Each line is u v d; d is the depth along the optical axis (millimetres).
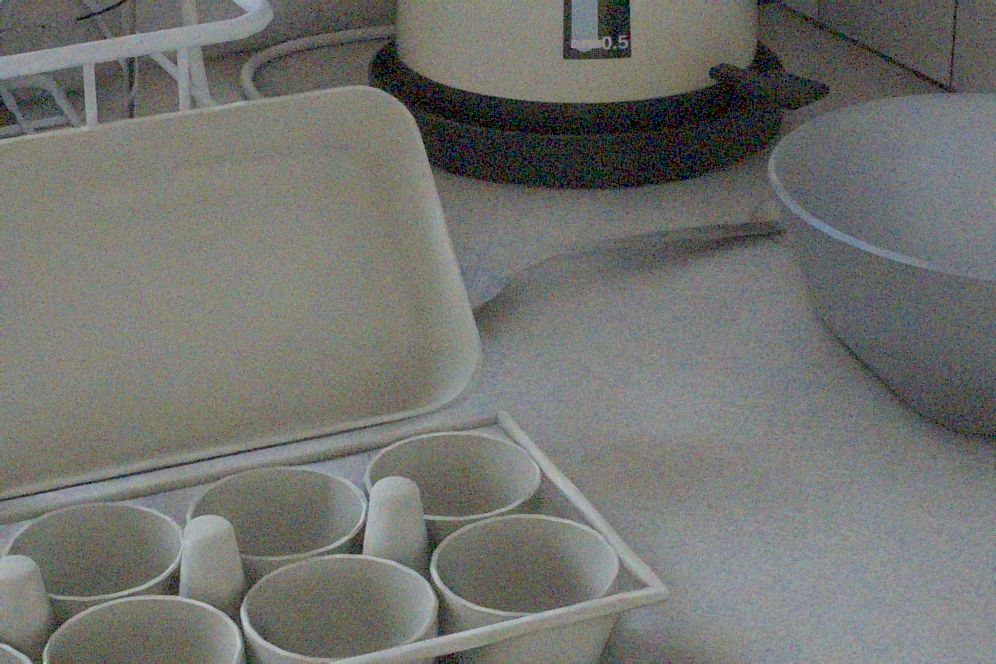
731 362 711
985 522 613
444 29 860
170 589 543
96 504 573
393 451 598
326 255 651
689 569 596
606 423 675
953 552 599
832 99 940
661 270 778
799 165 691
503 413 610
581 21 832
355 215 658
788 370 704
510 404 688
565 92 844
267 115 632
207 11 996
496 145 849
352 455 660
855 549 603
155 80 983
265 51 998
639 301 755
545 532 563
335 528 589
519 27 839
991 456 648
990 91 919
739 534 612
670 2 837
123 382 623
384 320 649
